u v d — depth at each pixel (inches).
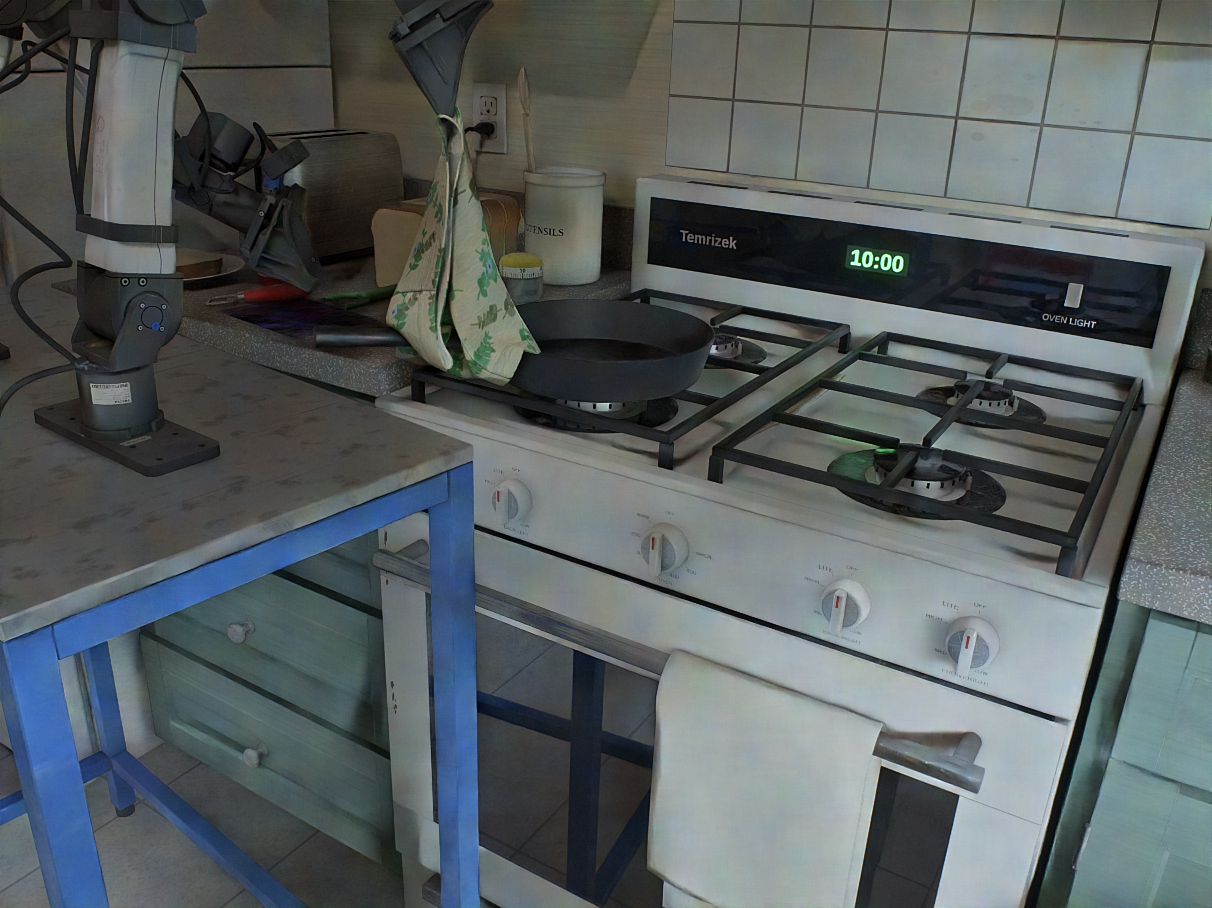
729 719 35.70
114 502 30.77
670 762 37.82
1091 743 35.34
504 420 44.02
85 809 27.72
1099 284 48.19
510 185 69.02
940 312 52.61
